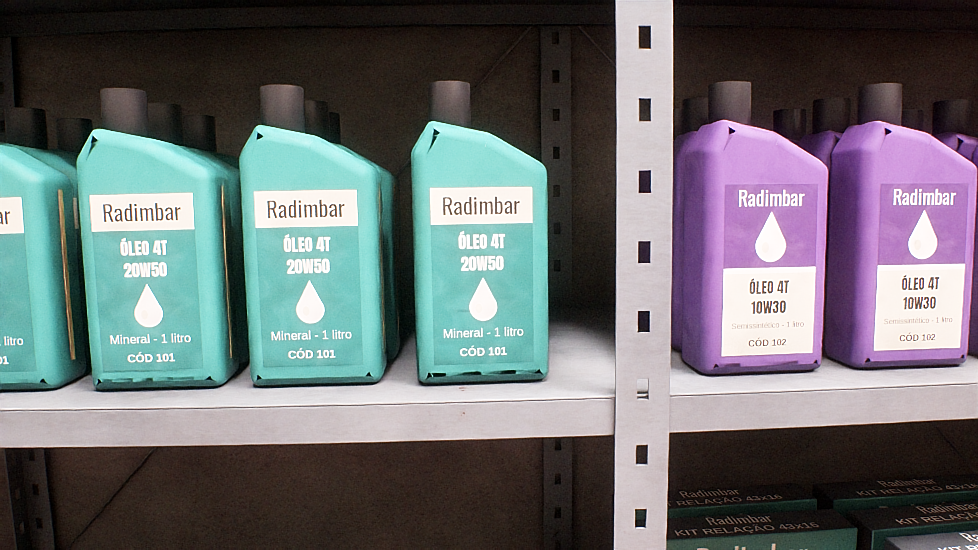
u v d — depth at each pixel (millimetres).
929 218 542
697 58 922
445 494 970
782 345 547
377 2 870
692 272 566
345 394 518
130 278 517
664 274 493
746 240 536
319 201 520
